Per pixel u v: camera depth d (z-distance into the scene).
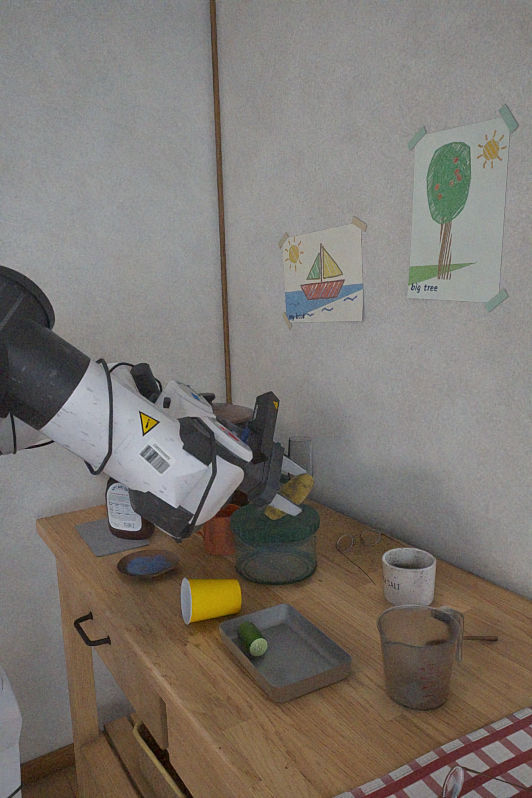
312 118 1.501
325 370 1.581
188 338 1.914
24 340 0.590
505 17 1.049
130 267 1.787
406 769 0.754
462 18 1.119
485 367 1.171
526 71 1.029
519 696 0.883
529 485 1.122
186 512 0.692
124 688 1.213
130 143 1.737
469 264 1.170
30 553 1.748
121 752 1.634
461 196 1.165
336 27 1.393
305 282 1.602
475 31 1.100
